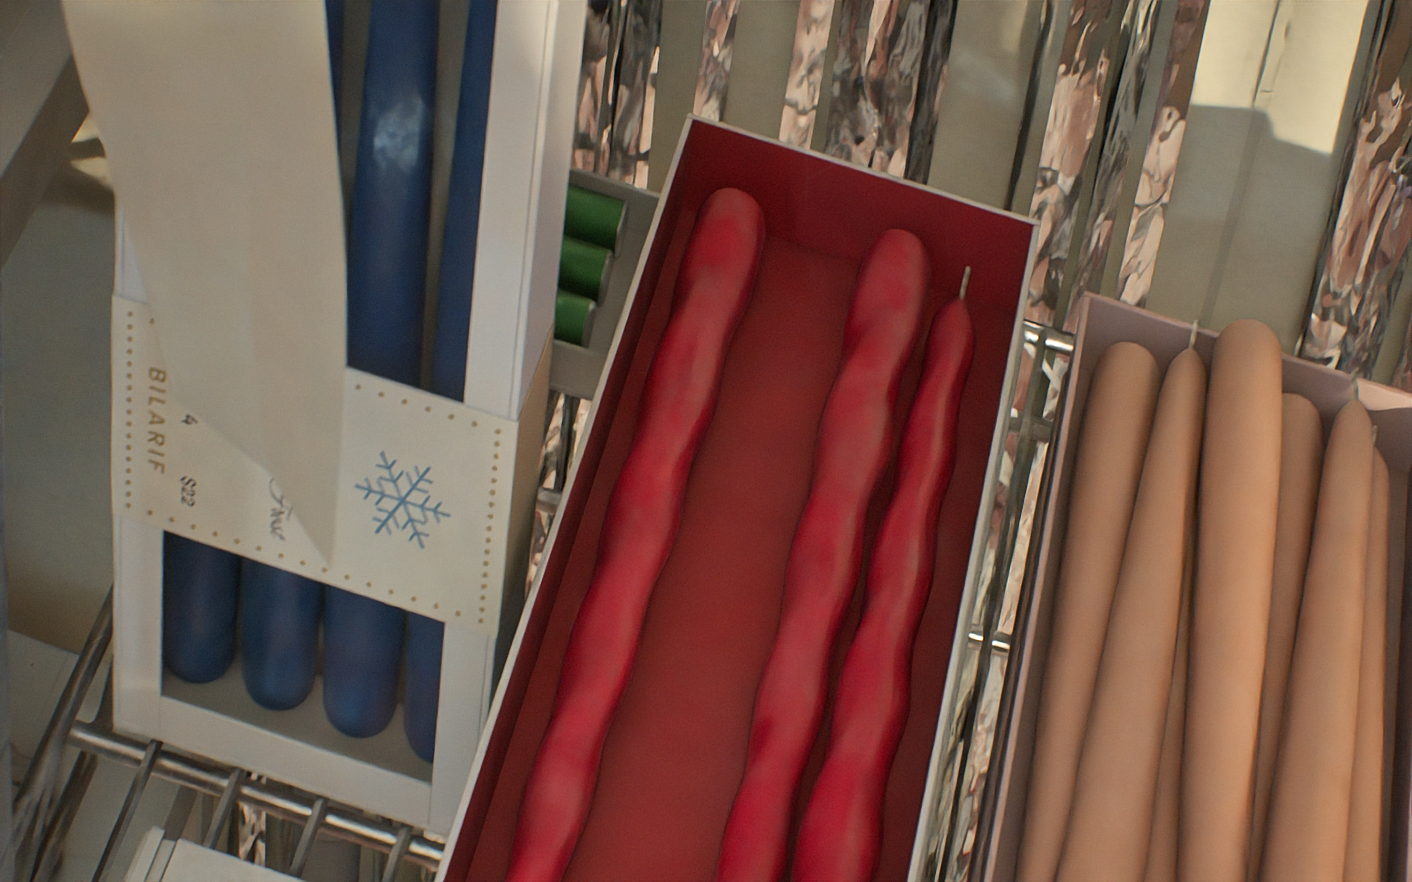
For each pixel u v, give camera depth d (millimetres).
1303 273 964
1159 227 951
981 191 976
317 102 479
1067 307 972
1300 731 738
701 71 962
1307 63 926
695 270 823
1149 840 723
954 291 865
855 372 802
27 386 1109
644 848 715
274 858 1207
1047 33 927
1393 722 795
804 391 829
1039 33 921
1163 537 777
